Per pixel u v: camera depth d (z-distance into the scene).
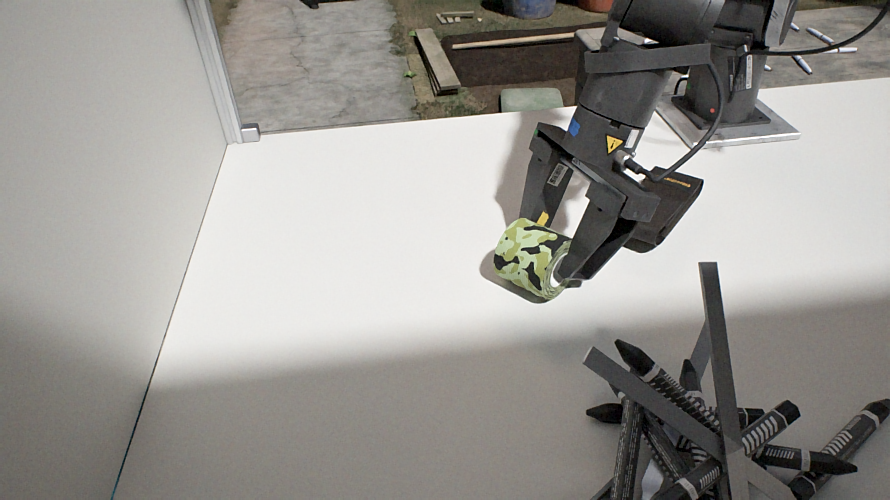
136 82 0.516
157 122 0.553
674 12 0.441
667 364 0.472
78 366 0.378
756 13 0.675
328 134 0.793
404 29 3.674
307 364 0.485
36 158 0.358
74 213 0.394
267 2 4.244
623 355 0.385
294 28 3.789
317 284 0.561
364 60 3.328
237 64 3.347
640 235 0.562
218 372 0.482
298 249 0.603
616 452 0.414
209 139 0.706
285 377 0.475
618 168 0.497
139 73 0.524
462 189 0.678
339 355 0.491
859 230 0.596
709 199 0.646
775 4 0.657
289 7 4.135
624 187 0.465
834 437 0.408
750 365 0.469
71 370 0.370
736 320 0.507
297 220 0.642
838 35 1.805
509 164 0.717
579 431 0.428
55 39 0.394
